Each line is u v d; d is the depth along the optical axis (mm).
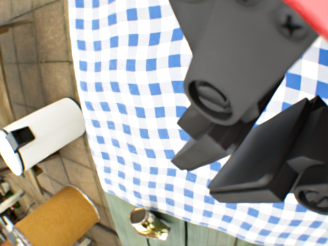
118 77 499
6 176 4315
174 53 416
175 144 497
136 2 407
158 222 597
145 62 452
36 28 1735
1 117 2976
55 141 1576
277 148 53
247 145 78
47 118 1550
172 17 388
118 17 439
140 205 651
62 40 1621
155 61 441
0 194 4843
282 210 434
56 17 1563
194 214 559
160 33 412
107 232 2555
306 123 53
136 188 625
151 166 559
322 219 393
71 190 2375
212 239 572
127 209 697
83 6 465
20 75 2159
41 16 1647
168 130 491
